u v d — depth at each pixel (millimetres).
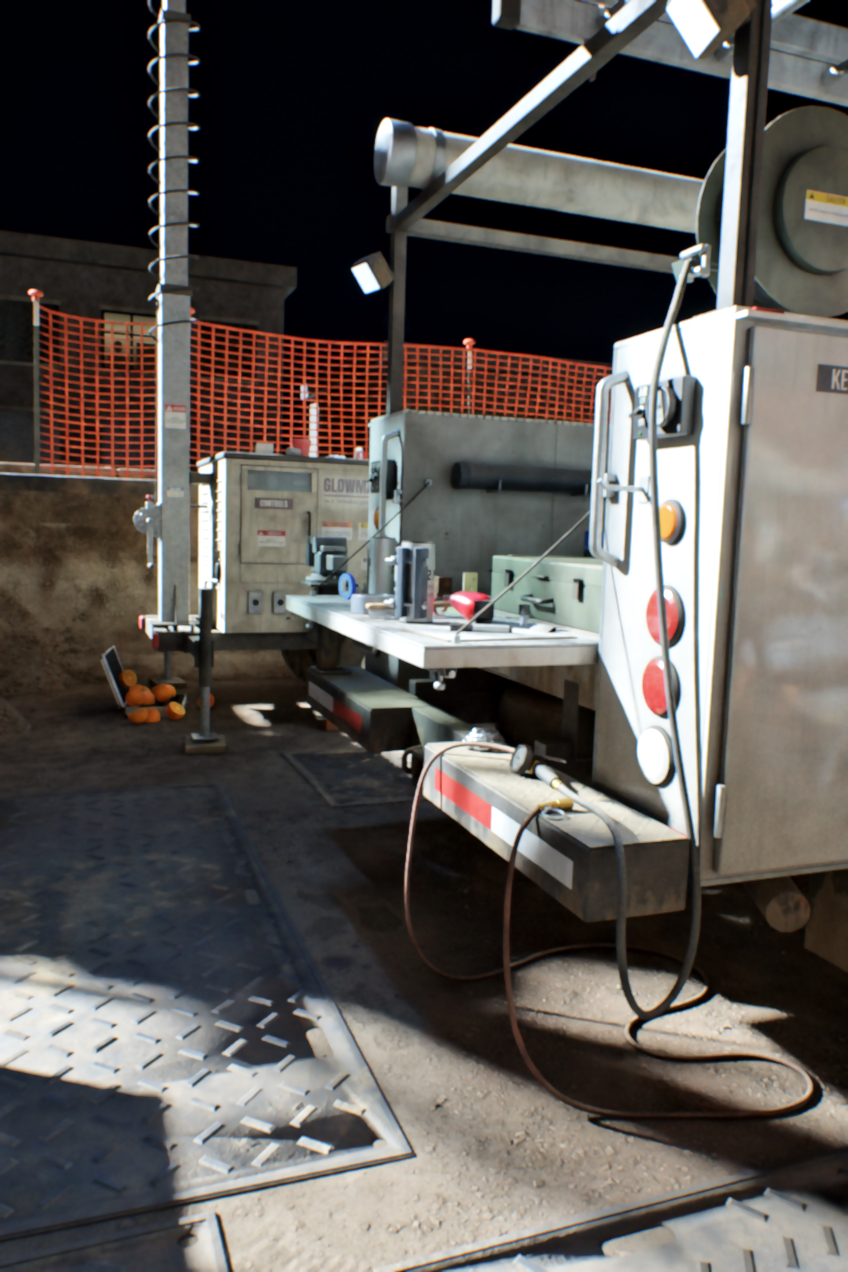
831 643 1671
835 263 1741
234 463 4830
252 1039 1993
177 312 5052
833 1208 1543
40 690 5800
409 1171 1607
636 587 1827
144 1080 1830
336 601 2813
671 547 1720
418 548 2206
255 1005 2133
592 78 2131
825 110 1728
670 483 1721
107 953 2355
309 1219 1490
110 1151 1623
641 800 1819
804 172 1695
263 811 3575
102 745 4526
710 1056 1972
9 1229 1439
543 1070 1920
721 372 1584
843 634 1678
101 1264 1377
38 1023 2030
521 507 3248
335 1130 1703
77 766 4132
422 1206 1526
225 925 2542
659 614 1665
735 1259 1428
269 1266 1393
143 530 5130
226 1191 1539
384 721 2726
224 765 4228
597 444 1843
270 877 2916
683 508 1685
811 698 1670
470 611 2309
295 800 3728
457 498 3164
